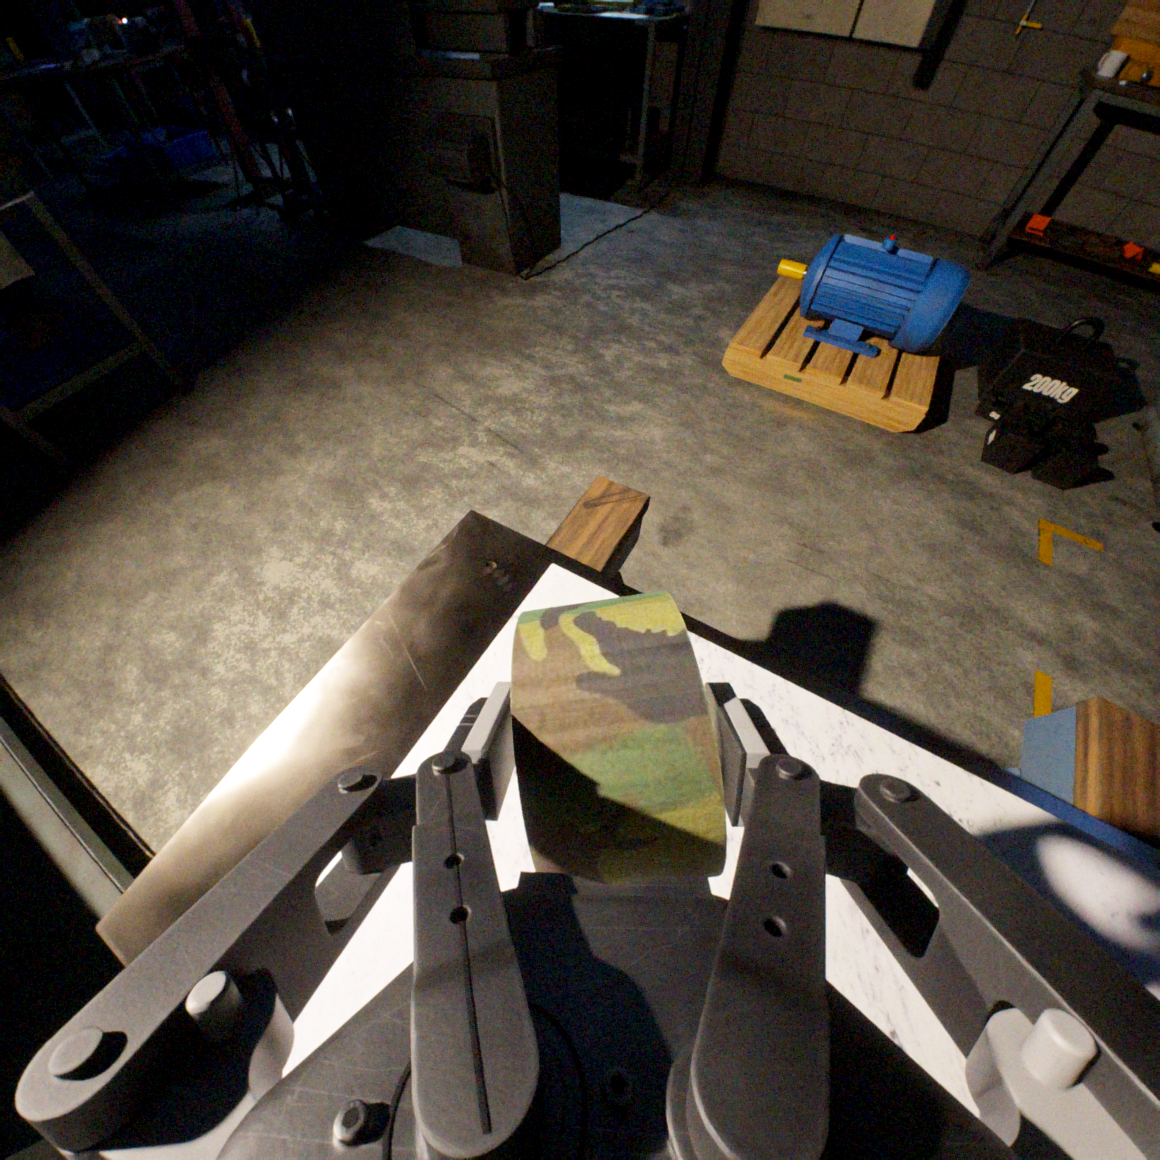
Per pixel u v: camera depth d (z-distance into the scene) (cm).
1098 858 37.6
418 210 226.8
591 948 5.6
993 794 40.6
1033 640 120.4
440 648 48.4
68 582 127.8
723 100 284.9
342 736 43.4
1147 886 36.4
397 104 187.7
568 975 5.2
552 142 202.9
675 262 238.6
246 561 132.0
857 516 143.3
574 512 61.6
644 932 5.7
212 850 38.0
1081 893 36.3
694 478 151.1
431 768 9.0
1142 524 144.1
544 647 12.6
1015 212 221.1
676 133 288.2
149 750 102.9
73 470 152.9
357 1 156.4
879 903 7.7
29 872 73.4
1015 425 155.6
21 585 127.2
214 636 118.9
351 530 138.4
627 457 156.2
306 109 206.9
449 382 178.7
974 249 262.7
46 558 132.5
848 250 152.4
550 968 5.3
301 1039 31.3
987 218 264.9
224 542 135.8
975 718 108.9
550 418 166.9
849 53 239.8
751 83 272.3
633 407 170.8
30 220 303.2
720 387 178.3
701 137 283.3
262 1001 5.4
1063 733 51.1
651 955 5.4
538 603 51.1
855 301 158.6
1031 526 142.4
